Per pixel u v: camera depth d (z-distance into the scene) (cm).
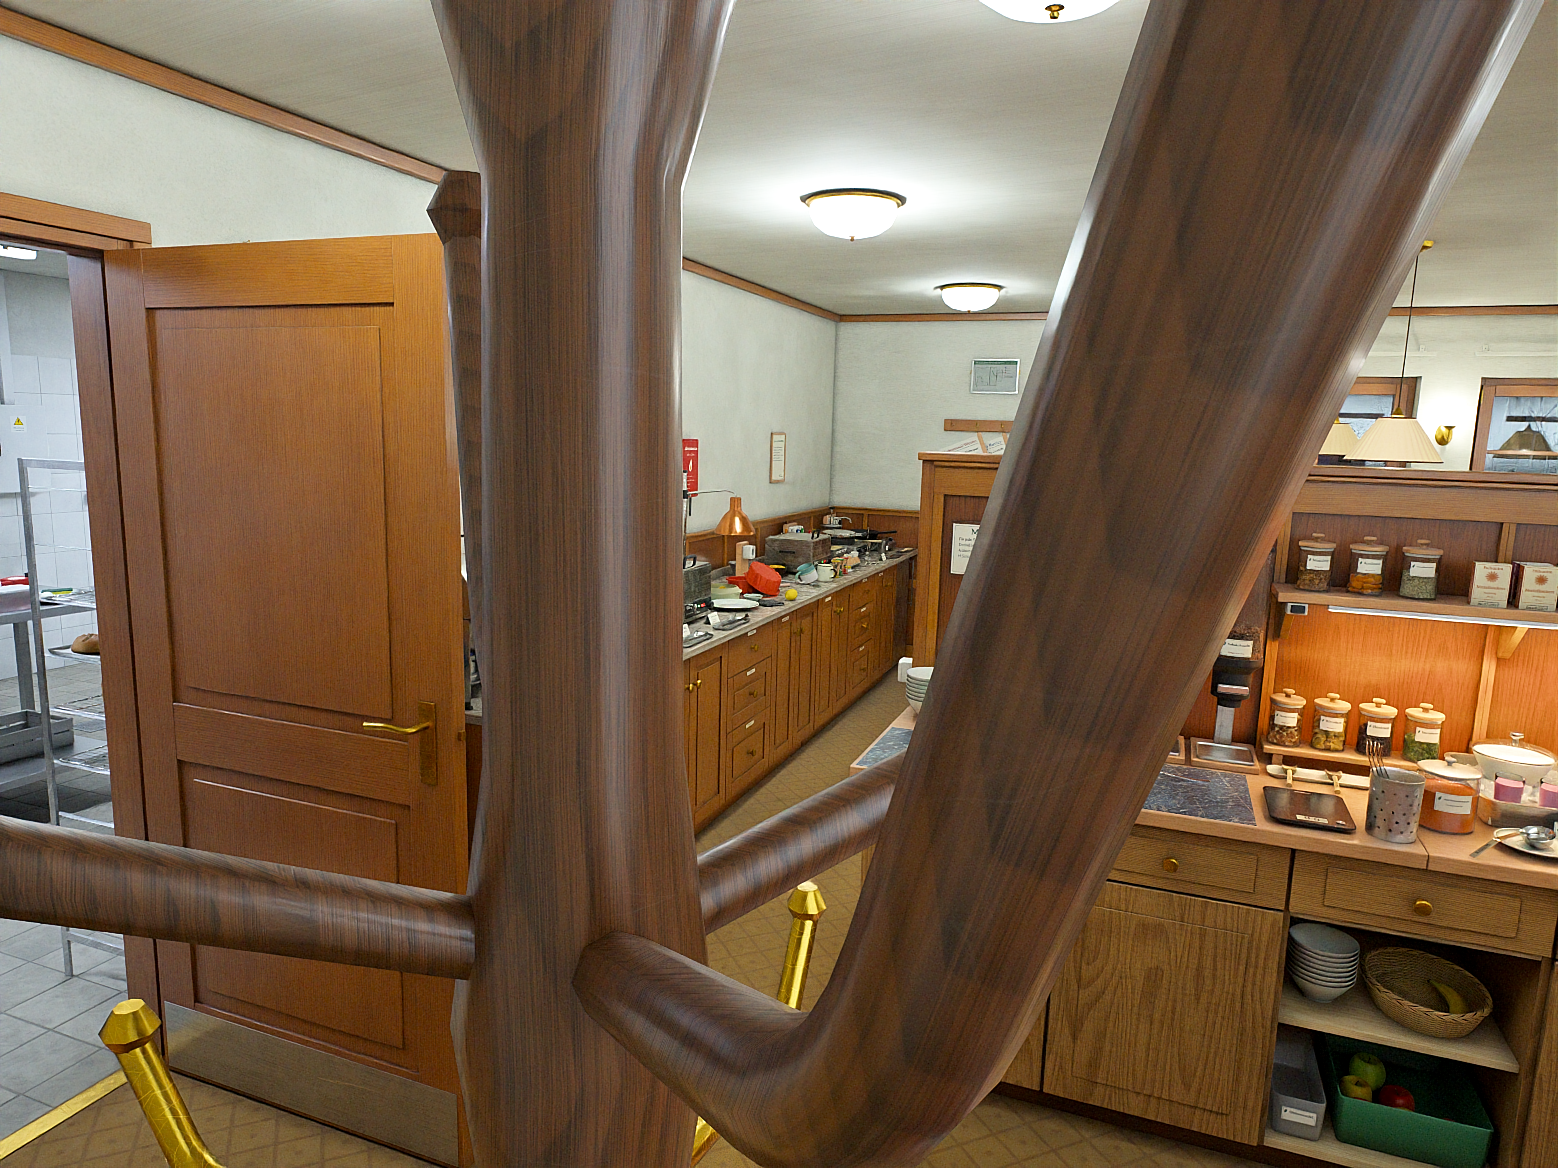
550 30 17.4
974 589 7.0
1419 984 241.8
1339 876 214.6
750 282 567.1
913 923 7.9
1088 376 5.7
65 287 640.0
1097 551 5.9
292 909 19.4
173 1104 29.0
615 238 18.6
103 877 18.0
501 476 19.6
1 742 409.4
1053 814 6.9
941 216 380.0
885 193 344.2
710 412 539.7
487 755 21.0
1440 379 595.2
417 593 207.6
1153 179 5.2
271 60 232.0
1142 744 6.6
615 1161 20.9
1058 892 7.3
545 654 19.6
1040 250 444.5
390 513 208.3
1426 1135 222.3
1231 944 224.7
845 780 25.4
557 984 20.1
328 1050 236.3
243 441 219.7
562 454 19.0
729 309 551.4
